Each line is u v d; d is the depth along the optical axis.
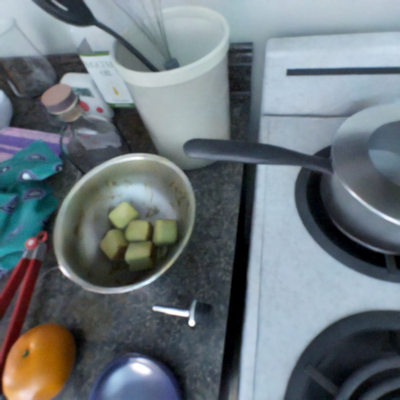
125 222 0.326
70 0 0.265
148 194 0.354
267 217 0.326
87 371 0.269
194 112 0.284
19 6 0.408
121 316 0.292
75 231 0.308
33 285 0.319
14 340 0.285
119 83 0.368
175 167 0.298
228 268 0.300
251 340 0.258
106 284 0.273
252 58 0.401
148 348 0.271
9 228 0.371
